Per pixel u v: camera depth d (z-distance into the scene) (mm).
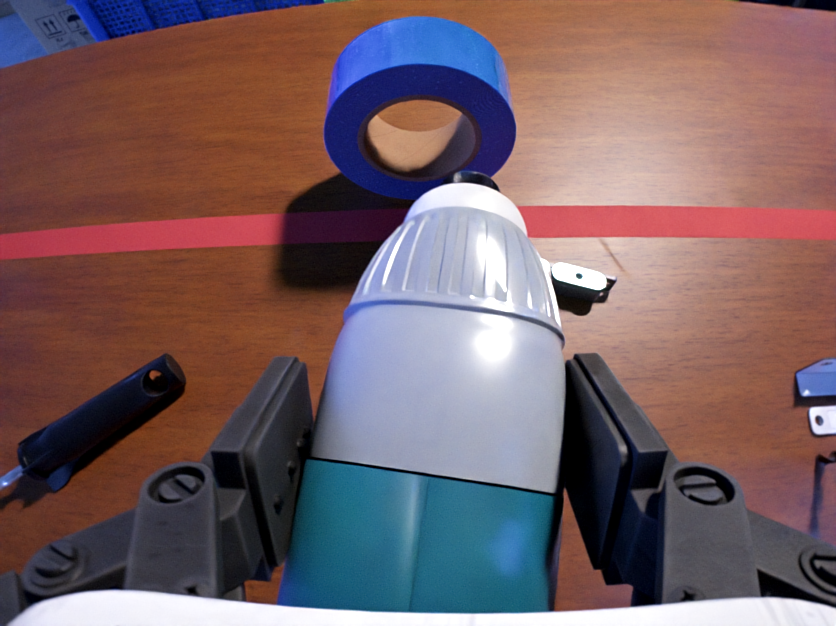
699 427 289
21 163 459
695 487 67
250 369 336
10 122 495
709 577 50
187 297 365
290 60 472
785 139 379
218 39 504
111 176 430
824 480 263
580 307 332
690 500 63
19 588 60
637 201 364
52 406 337
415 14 486
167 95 471
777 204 352
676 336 316
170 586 54
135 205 411
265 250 376
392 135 367
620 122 399
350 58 291
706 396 297
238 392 329
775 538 60
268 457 85
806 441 276
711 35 443
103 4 1050
